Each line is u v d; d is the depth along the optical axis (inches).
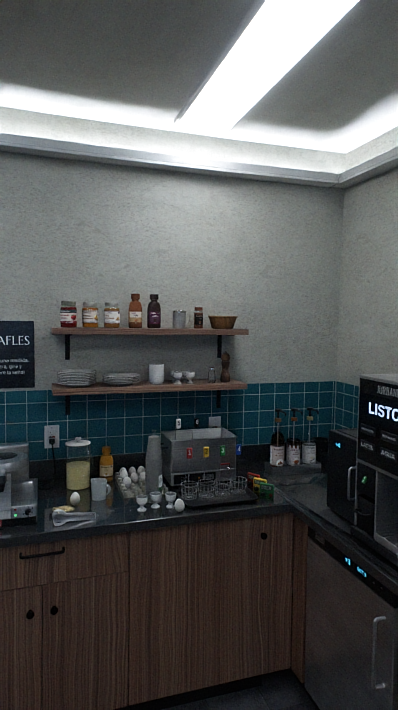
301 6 60.70
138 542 82.49
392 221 100.84
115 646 82.76
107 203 100.17
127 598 82.71
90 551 80.14
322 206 115.06
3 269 95.26
